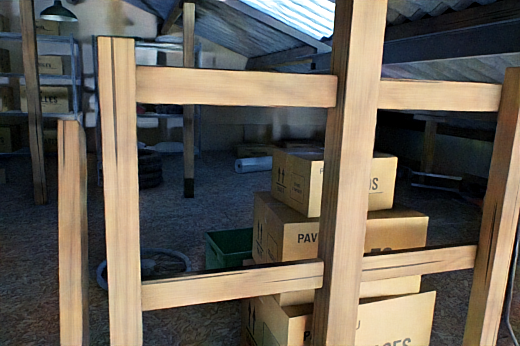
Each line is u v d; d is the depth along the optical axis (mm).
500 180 998
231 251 2033
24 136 5146
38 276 1906
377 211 1171
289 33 2962
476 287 1077
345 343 950
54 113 4652
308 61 3880
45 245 2275
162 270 1958
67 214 768
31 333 1469
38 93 2874
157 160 3860
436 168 5214
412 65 3352
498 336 1558
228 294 871
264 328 1198
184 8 3061
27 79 2832
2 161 4637
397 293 1167
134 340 761
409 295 1169
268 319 1164
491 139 4621
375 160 1141
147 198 3317
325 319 934
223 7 3777
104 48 644
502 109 988
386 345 1173
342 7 822
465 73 3080
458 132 5081
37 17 4926
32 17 2767
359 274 921
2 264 2017
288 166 1173
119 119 672
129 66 661
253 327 1292
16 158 4852
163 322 1570
